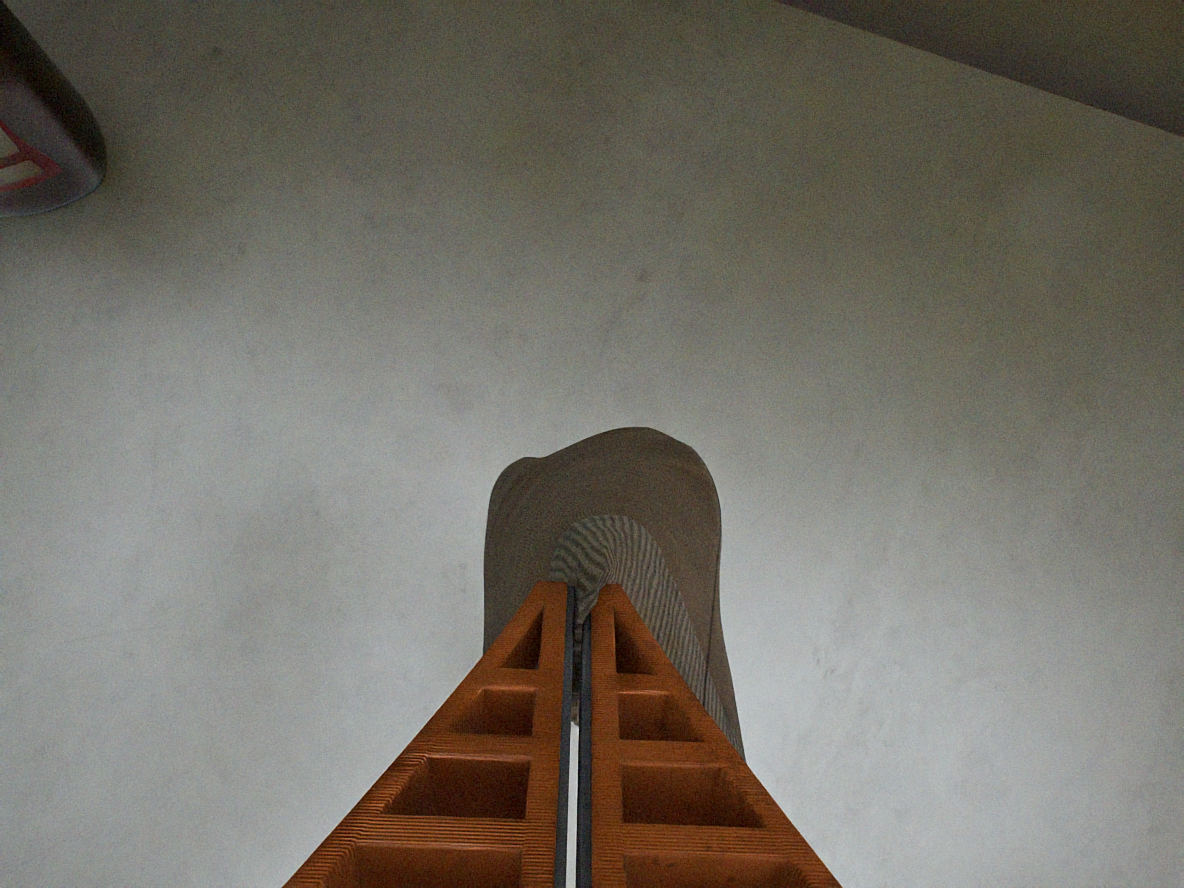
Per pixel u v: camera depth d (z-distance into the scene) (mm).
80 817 407
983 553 484
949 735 462
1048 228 530
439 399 465
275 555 440
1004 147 537
